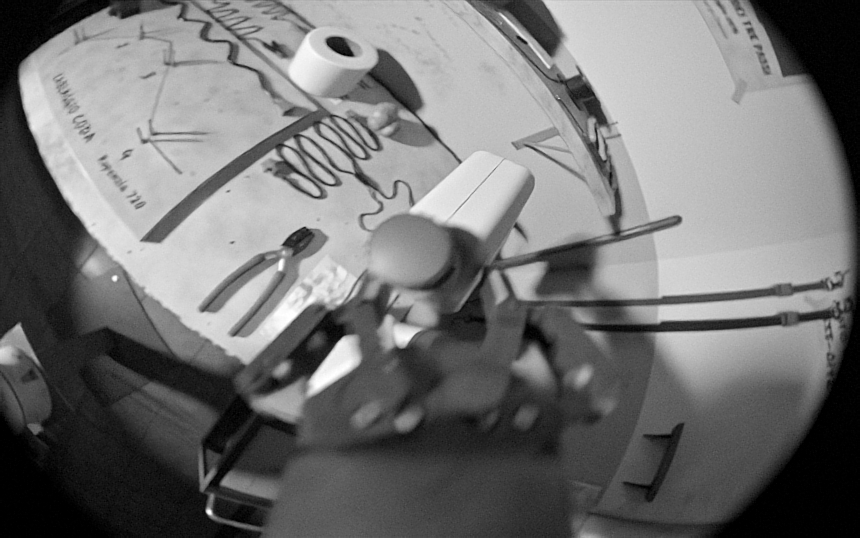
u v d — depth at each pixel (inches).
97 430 14.36
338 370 8.19
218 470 16.72
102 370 19.88
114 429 17.15
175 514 14.76
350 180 18.95
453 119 23.03
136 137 9.34
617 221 22.43
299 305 15.56
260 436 21.29
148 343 27.00
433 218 4.73
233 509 23.82
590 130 12.25
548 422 2.26
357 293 5.34
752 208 10.63
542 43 13.05
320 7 15.99
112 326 23.34
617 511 6.88
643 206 19.31
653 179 16.73
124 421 19.37
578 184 21.96
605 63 11.79
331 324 4.53
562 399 2.74
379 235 4.78
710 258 16.88
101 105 7.10
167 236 11.18
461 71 18.29
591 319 24.37
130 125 8.93
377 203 20.10
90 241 22.63
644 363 16.48
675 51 7.45
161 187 10.63
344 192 18.54
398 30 16.66
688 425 9.08
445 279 4.96
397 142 22.17
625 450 11.53
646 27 7.41
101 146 7.74
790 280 6.93
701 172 12.96
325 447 2.21
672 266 20.52
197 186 12.04
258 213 14.76
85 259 21.74
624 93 12.84
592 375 2.77
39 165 13.04
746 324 9.41
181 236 11.72
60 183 6.12
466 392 2.54
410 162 22.72
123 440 17.36
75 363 11.18
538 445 2.00
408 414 2.54
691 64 7.33
